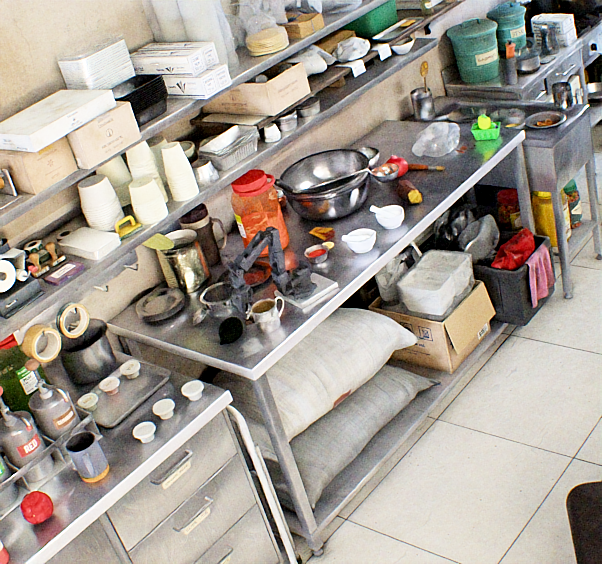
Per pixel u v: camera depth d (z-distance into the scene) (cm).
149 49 297.3
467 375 376.1
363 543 307.8
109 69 277.6
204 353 280.6
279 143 312.2
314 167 356.9
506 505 306.2
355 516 320.5
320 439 320.8
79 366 277.3
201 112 333.1
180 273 312.7
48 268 265.2
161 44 299.1
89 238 270.3
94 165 250.2
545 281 376.2
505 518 301.0
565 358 368.7
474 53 431.2
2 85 270.4
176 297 311.0
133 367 278.1
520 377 365.8
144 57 289.0
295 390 309.1
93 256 263.7
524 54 433.2
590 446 320.2
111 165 290.0
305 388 310.0
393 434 336.3
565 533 287.6
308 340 326.4
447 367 358.8
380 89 410.7
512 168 388.2
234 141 298.3
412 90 420.2
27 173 239.8
